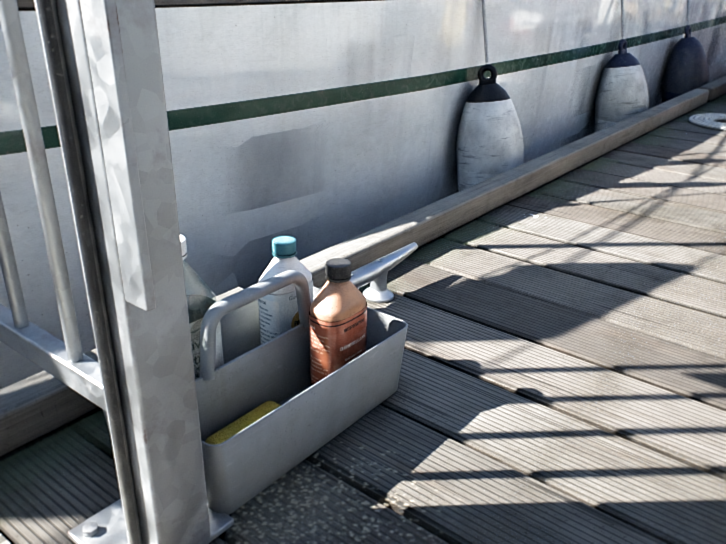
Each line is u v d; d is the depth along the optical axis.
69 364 0.701
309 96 1.607
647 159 2.131
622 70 2.625
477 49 2.009
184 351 0.609
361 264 1.290
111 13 0.442
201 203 1.513
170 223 0.559
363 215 1.917
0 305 0.817
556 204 1.728
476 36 1.986
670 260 1.404
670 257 1.418
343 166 1.772
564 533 0.729
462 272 1.341
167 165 0.542
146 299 0.524
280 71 1.527
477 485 0.792
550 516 0.750
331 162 1.737
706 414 0.927
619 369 1.028
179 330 0.598
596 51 2.609
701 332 1.136
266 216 1.660
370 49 1.692
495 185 1.658
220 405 0.837
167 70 1.344
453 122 2.041
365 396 0.891
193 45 1.364
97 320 0.562
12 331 0.765
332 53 1.613
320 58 1.593
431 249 1.447
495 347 1.078
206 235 1.561
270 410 0.855
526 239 1.503
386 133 1.838
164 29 1.314
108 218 0.520
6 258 0.732
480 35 1.999
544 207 1.706
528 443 0.866
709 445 0.868
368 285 1.279
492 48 2.066
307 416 0.797
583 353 1.064
